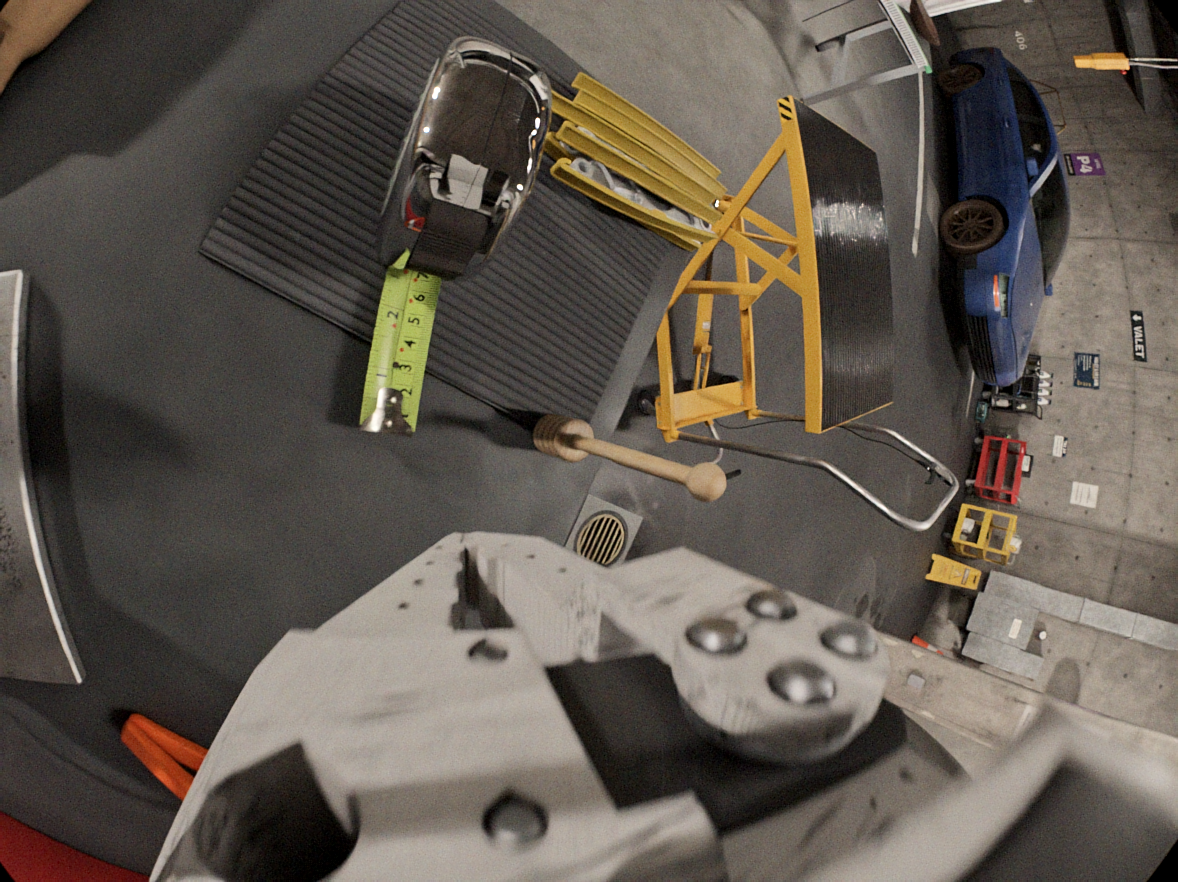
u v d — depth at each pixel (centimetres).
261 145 13.2
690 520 158.8
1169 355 250.7
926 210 281.7
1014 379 314.0
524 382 21.1
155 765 10.9
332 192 15.0
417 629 5.5
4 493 8.0
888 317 98.5
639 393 135.6
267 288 14.6
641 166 20.0
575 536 132.3
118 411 11.8
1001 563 377.0
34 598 8.8
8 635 7.6
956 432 391.2
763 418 174.4
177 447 13.4
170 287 12.4
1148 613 214.2
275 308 14.9
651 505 147.0
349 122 14.7
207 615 14.5
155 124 10.2
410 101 15.8
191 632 14.1
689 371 147.8
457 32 16.0
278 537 16.1
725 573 5.5
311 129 13.9
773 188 162.3
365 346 17.2
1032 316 283.0
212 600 14.6
